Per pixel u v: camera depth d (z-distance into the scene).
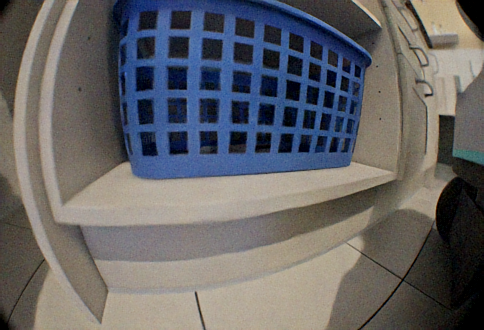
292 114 0.560
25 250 0.139
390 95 0.251
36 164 0.079
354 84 0.321
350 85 0.253
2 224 0.140
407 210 0.397
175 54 0.512
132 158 0.196
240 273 0.228
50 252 0.080
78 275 0.110
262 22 0.178
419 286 0.119
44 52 0.061
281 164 0.250
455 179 0.168
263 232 0.224
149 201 0.136
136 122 0.177
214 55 0.544
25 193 0.067
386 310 0.116
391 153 0.269
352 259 0.254
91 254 0.152
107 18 0.135
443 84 0.523
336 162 0.292
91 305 0.108
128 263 0.171
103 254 0.158
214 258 0.208
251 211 0.158
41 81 0.071
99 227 0.153
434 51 0.668
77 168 0.134
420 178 0.543
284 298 0.195
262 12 0.172
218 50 0.502
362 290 0.174
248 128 0.218
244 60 0.590
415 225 0.299
